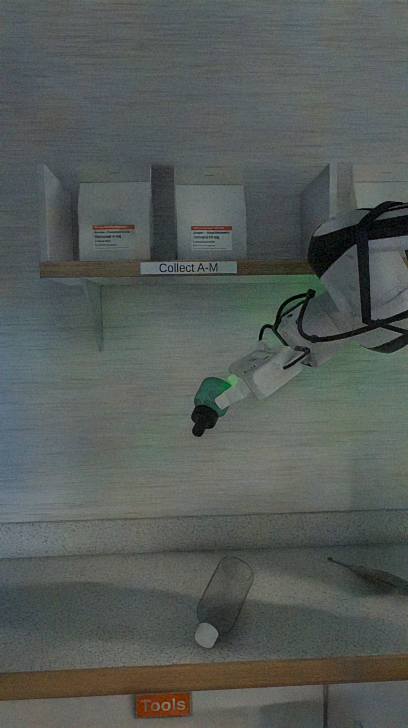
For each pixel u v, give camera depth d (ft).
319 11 3.097
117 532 3.302
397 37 3.134
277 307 3.262
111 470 3.313
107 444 3.295
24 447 3.271
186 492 3.352
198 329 3.251
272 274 2.588
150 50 3.072
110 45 3.059
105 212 2.713
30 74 3.053
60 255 2.820
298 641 2.387
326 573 3.020
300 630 2.471
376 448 3.385
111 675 2.208
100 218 2.717
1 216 3.125
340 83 3.145
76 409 3.263
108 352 3.238
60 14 3.028
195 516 3.344
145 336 3.239
